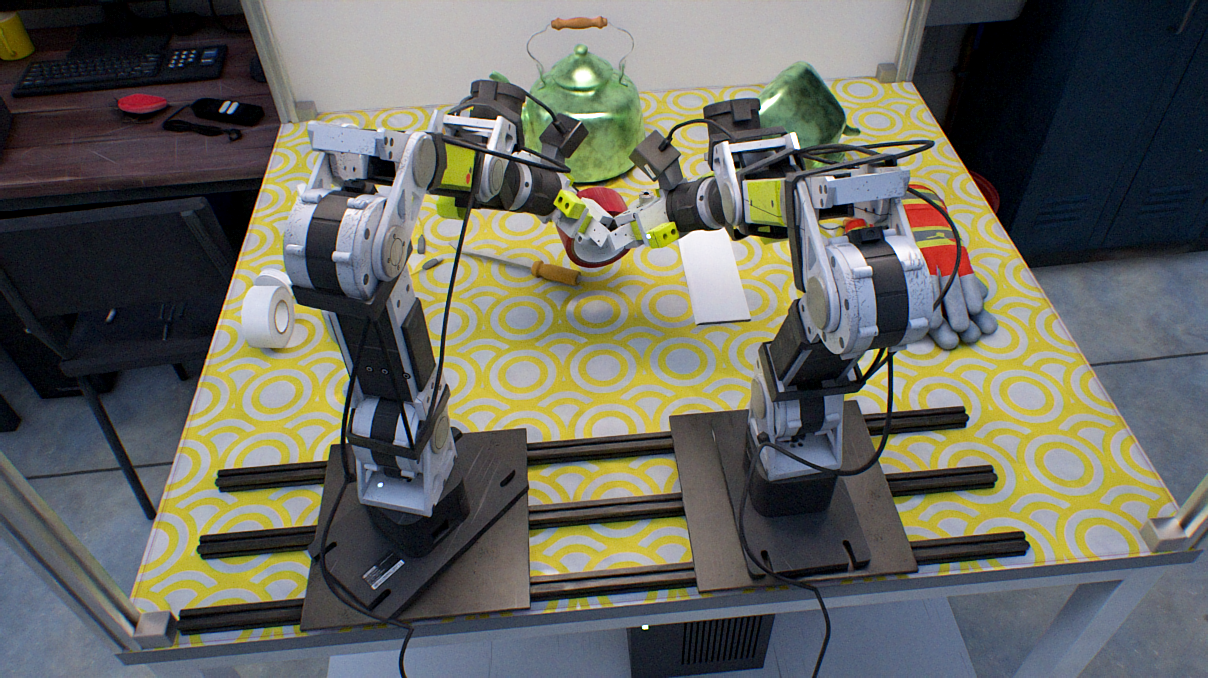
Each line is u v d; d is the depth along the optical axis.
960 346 1.156
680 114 1.559
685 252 1.288
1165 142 2.287
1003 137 2.429
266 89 1.952
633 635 1.396
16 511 0.708
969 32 2.501
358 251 0.658
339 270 0.665
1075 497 0.991
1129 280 2.542
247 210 2.656
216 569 0.949
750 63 1.595
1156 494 0.992
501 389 1.119
